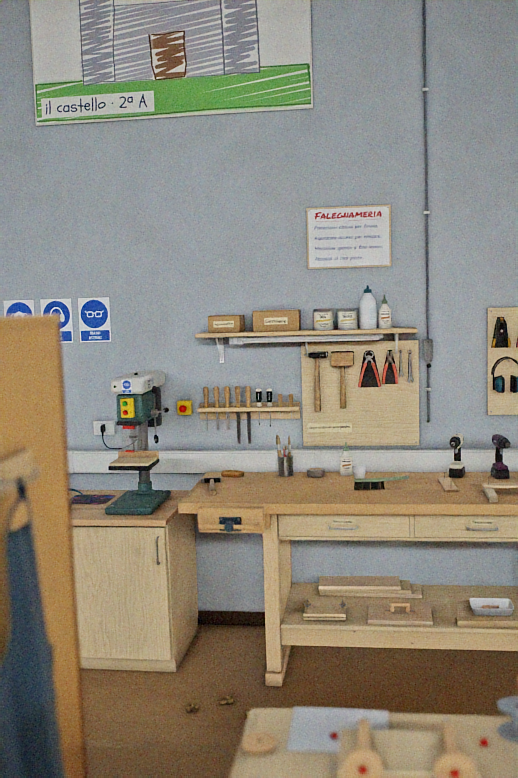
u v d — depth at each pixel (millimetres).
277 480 4272
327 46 4262
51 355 1865
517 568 4435
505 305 4288
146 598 4022
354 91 4269
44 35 4449
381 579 4340
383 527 3805
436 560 4491
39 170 4547
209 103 4370
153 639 4042
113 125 4462
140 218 4500
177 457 4564
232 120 4372
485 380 4346
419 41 4196
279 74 4303
